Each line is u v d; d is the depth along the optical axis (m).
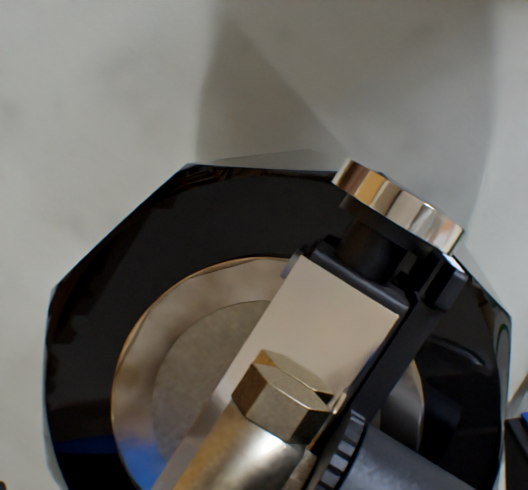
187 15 0.201
